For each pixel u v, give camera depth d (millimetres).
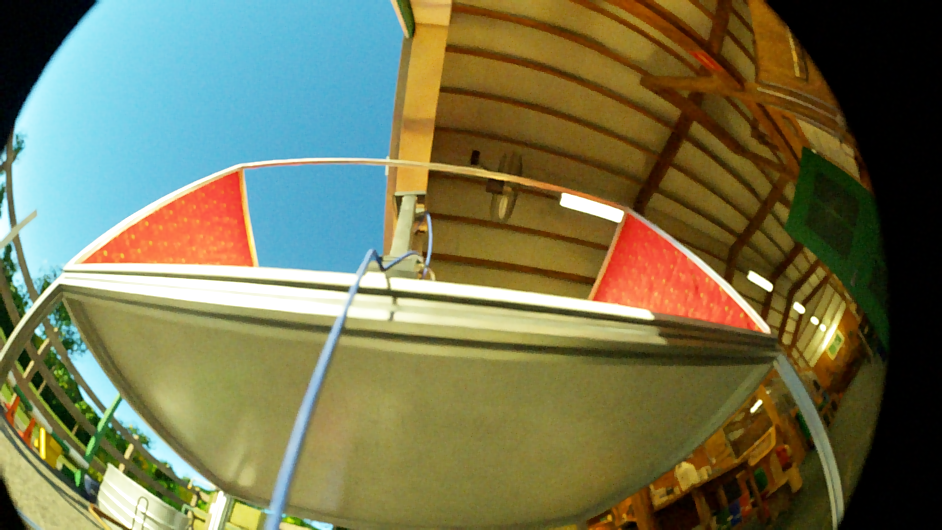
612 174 3768
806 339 4532
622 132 3114
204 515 2450
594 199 1124
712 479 1311
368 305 303
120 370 478
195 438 658
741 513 988
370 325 285
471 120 3415
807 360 4315
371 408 450
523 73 2721
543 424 480
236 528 2495
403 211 668
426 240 4338
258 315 280
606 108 2872
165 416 598
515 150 3742
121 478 1157
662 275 918
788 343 5552
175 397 506
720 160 2793
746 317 496
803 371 3651
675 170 3341
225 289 292
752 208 3219
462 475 631
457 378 398
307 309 279
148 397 540
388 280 319
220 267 310
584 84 2574
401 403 438
